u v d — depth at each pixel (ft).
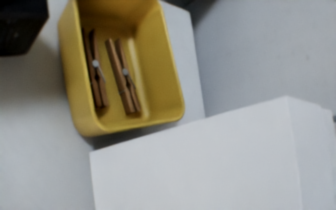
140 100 0.873
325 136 0.434
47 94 0.667
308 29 0.953
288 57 1.018
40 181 0.623
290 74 1.017
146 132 0.889
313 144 0.386
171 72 0.804
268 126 0.361
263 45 1.089
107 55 0.805
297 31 0.984
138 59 0.873
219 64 1.248
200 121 0.443
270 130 0.359
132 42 0.873
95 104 0.726
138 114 0.860
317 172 0.383
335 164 0.455
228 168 0.407
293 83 1.011
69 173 0.683
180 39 1.074
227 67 1.219
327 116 0.460
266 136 0.363
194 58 1.118
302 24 0.967
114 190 0.633
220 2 1.226
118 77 0.798
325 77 0.924
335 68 0.897
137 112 0.858
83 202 0.698
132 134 0.848
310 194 0.353
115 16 0.812
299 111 0.366
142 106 0.874
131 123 0.830
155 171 0.524
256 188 0.375
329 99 0.920
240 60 1.170
